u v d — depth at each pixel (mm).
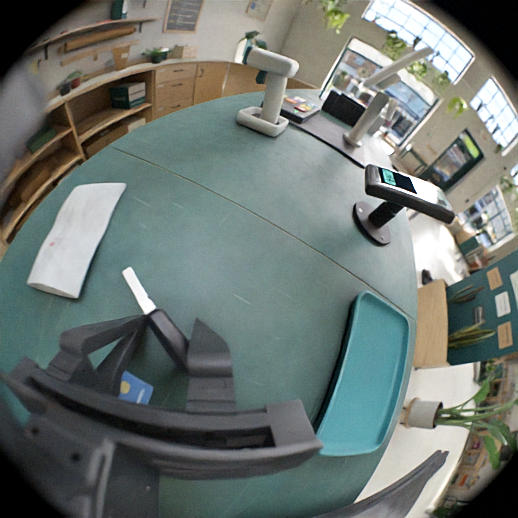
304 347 166
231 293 169
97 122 767
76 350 53
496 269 709
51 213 134
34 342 78
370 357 175
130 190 183
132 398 103
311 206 253
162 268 160
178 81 1027
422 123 2236
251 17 936
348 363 165
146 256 159
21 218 495
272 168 268
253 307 170
